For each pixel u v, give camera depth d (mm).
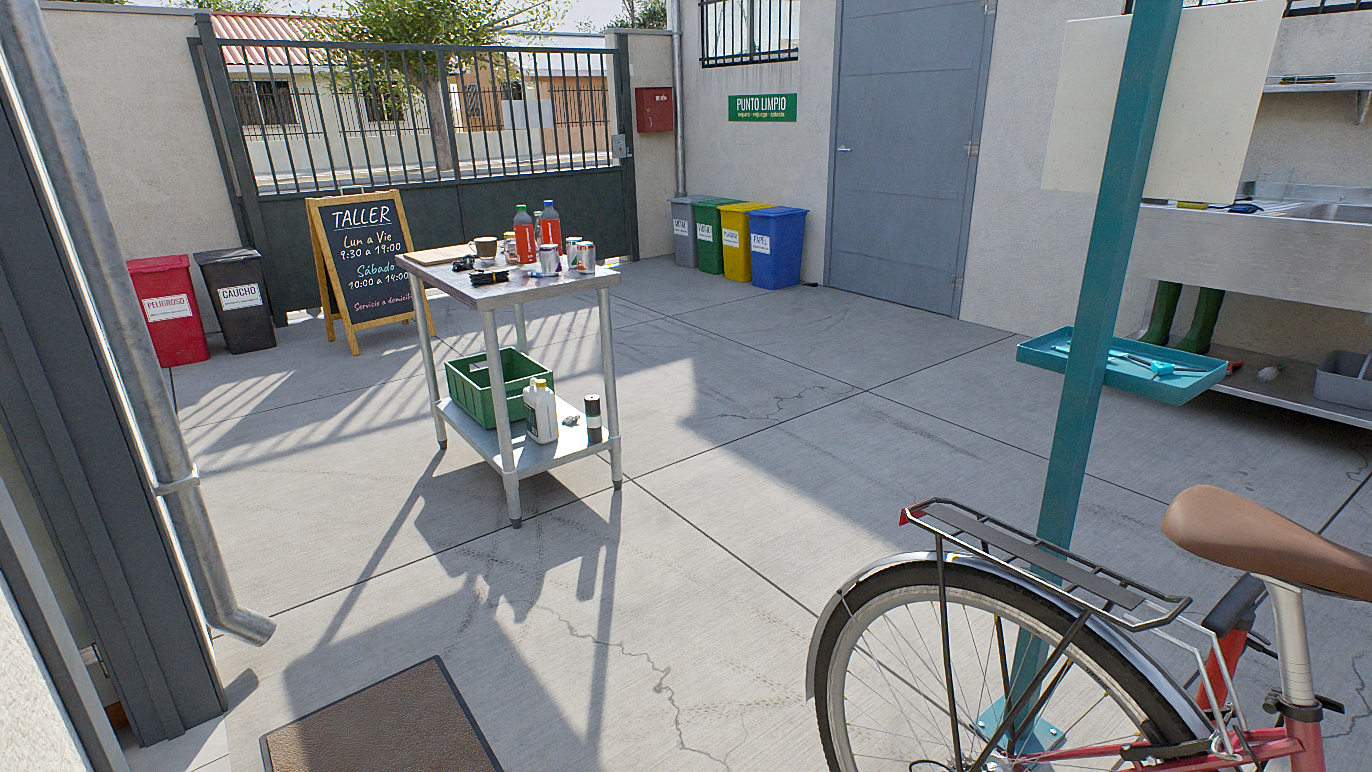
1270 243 2686
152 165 4263
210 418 3377
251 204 4468
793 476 2717
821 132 5096
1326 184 2983
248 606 2090
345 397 3579
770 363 3882
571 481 2725
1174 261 2954
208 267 4023
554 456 2453
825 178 5169
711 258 5838
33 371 1323
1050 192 3895
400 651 1899
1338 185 2955
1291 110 3016
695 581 2140
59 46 3892
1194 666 1784
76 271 1485
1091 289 1221
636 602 2057
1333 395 2744
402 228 4325
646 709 1696
